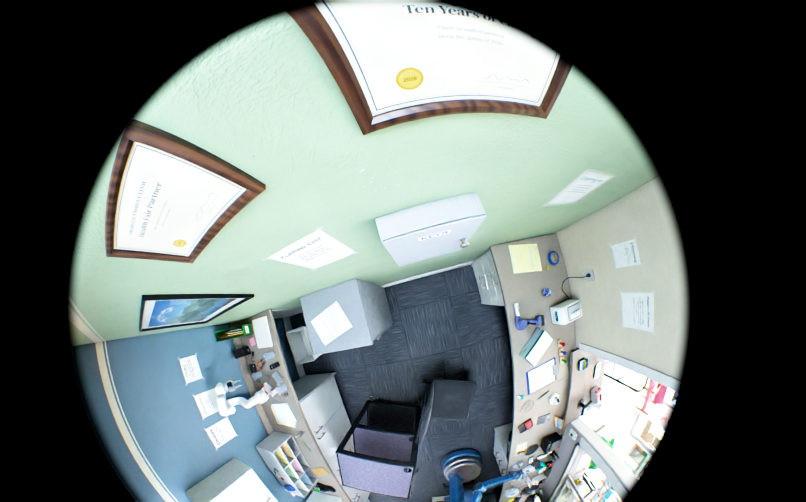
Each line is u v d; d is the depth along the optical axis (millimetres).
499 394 1775
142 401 389
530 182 321
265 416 1523
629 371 938
